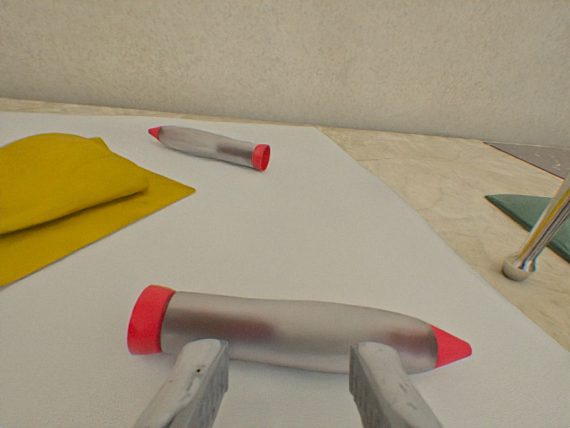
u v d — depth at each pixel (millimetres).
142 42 364
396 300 145
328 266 161
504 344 129
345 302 140
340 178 270
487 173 337
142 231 167
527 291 164
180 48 373
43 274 132
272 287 142
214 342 83
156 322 95
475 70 438
